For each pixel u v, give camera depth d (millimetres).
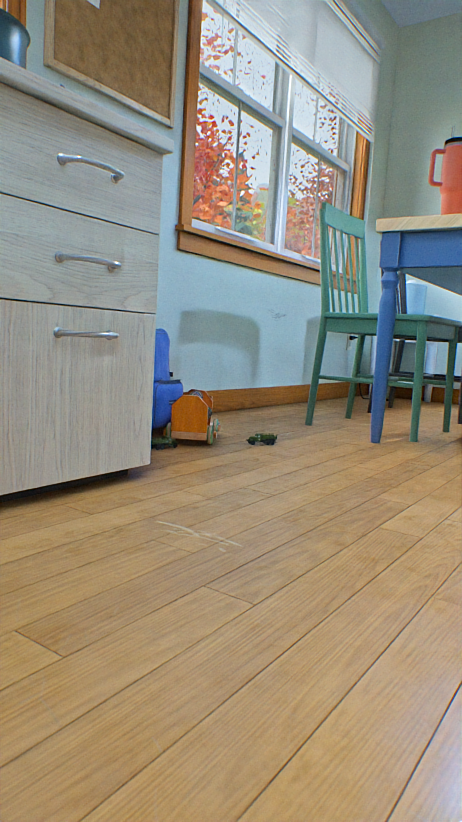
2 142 938
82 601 705
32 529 945
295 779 438
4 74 906
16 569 786
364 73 3293
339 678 575
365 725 505
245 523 1043
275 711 517
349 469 1554
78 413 1138
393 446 1964
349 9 3051
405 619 709
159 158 1235
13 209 969
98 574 786
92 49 1792
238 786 428
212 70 2377
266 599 741
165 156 2132
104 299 1157
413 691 560
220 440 1876
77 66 1754
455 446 2043
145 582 770
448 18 3578
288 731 492
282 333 2991
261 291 2778
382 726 505
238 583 784
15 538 900
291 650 622
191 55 2150
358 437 2113
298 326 3123
